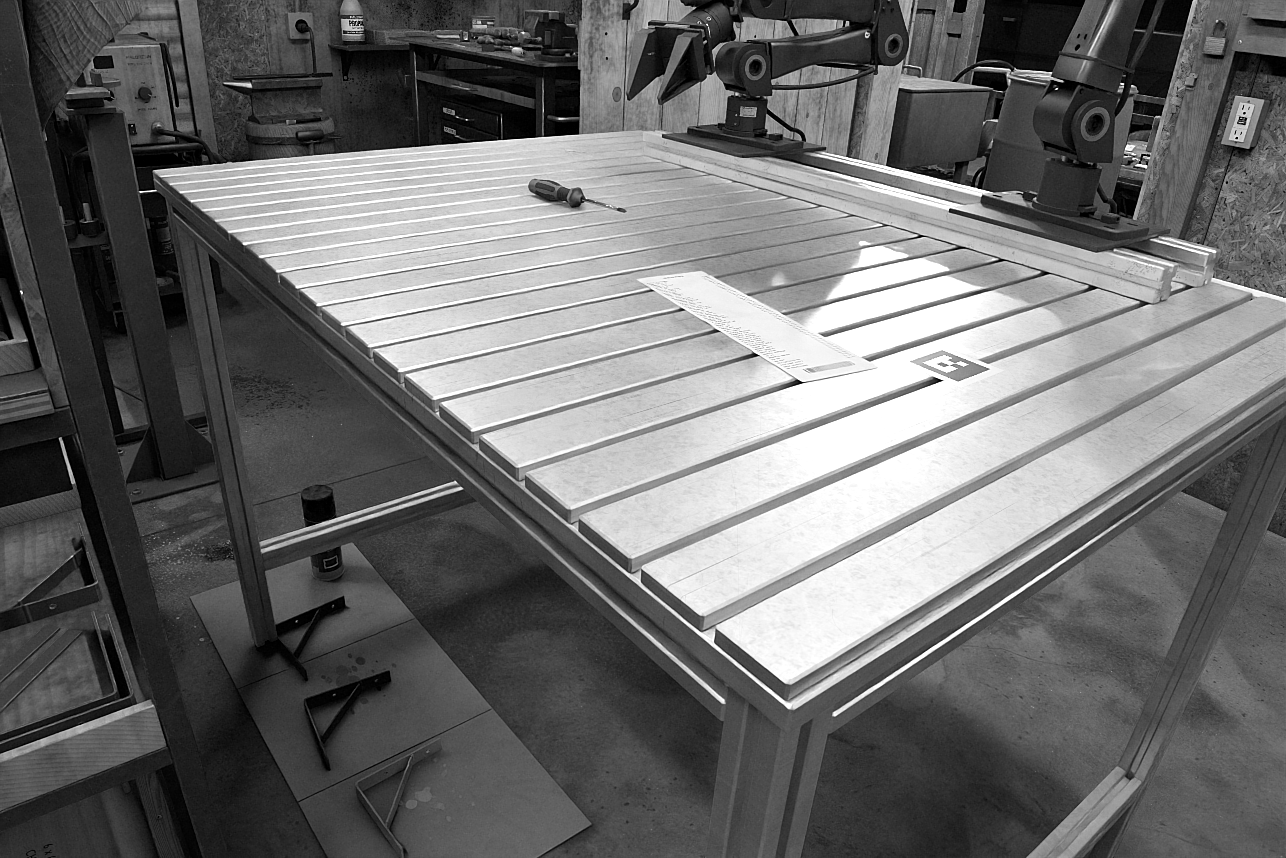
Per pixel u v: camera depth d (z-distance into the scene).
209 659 1.608
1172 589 1.956
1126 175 4.168
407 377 0.649
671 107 2.441
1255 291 0.990
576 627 1.749
